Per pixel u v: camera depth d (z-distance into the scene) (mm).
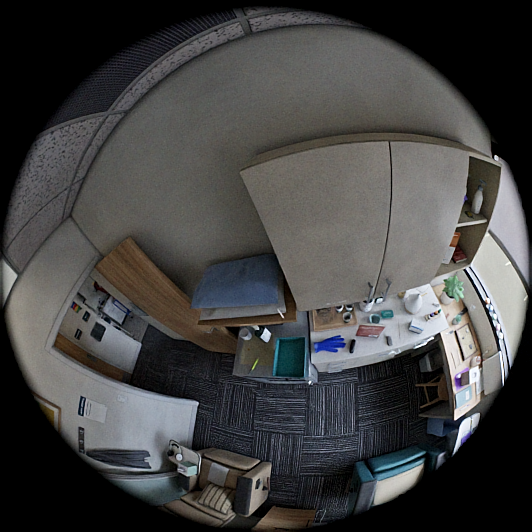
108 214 734
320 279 576
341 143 265
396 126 330
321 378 1538
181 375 2097
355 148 253
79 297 2678
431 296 853
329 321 1133
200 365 2155
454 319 681
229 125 446
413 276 518
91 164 449
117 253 755
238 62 235
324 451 876
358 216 377
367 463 553
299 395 1479
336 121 395
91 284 3019
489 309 355
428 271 485
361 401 1160
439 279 931
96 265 926
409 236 389
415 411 739
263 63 241
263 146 509
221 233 838
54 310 488
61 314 546
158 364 2367
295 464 835
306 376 919
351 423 1022
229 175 606
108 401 654
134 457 418
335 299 667
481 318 441
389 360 1327
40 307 350
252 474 606
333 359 933
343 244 452
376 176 288
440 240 365
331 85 283
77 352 1314
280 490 559
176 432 1130
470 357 411
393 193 307
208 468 672
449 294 735
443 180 222
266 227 436
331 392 1376
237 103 377
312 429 1129
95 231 841
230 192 666
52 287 504
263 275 716
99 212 714
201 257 983
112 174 538
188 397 1788
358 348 911
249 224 787
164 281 900
